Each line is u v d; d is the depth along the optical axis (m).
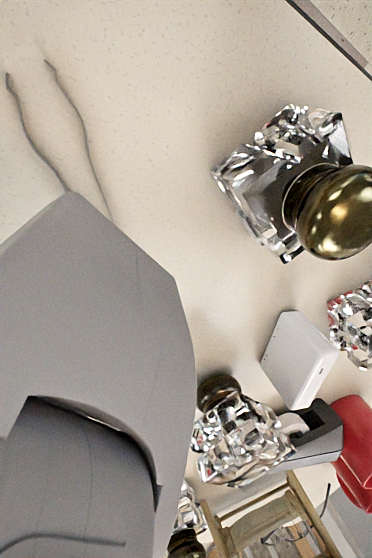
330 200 0.162
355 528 1.824
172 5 0.171
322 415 0.437
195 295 0.286
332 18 0.880
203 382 0.347
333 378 0.446
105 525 0.074
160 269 0.137
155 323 0.111
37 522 0.063
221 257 0.272
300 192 0.184
